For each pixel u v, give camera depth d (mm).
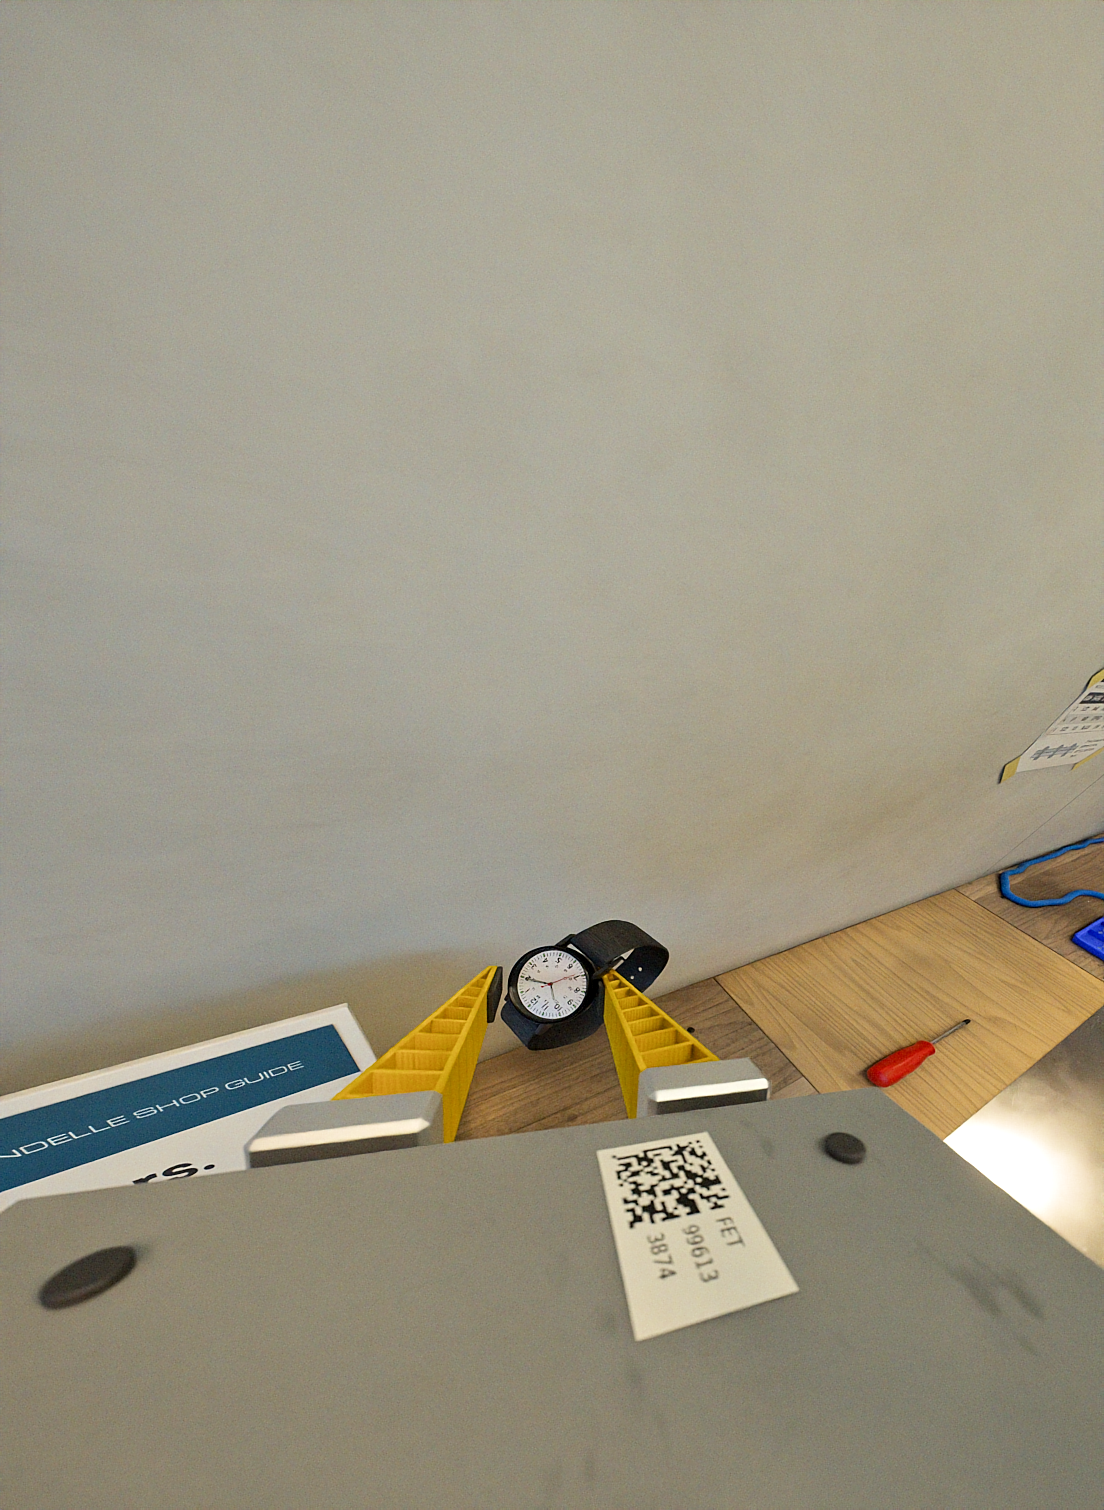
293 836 177
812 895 526
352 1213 58
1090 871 1048
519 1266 52
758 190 105
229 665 128
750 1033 542
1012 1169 467
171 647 120
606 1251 54
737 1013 561
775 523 168
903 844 531
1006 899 885
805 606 203
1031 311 151
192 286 84
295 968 235
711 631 191
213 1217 57
